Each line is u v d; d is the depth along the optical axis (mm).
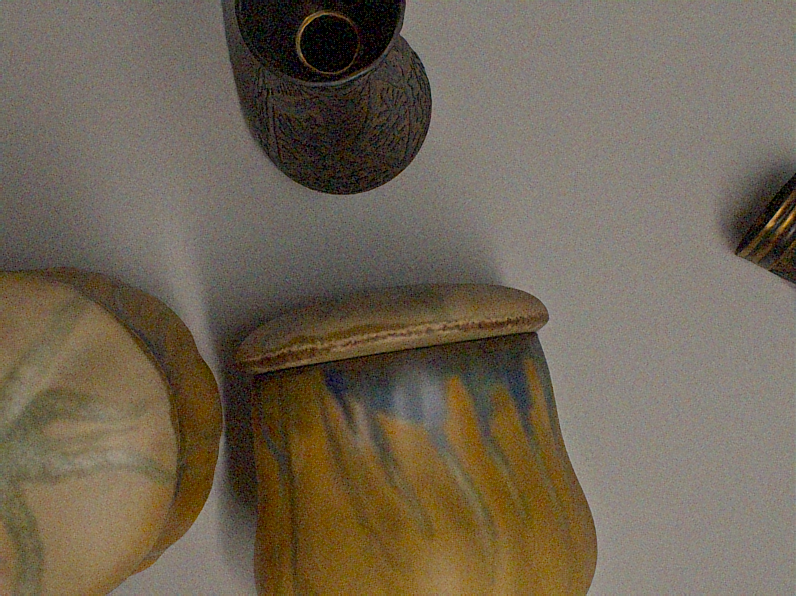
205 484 504
